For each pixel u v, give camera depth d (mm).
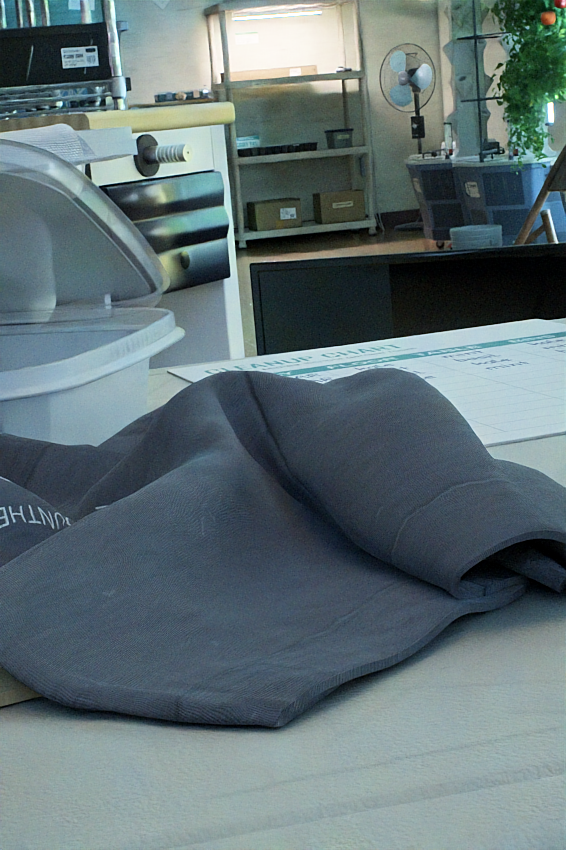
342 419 470
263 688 365
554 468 575
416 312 2842
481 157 8129
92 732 365
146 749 353
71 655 388
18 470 563
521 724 349
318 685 364
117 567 412
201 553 434
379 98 11041
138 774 340
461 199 8875
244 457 473
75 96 3920
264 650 392
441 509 420
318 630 403
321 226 10553
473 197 8291
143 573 416
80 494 550
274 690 363
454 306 2823
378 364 821
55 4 10445
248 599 425
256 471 481
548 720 350
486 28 10219
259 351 2921
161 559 422
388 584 429
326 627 405
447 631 412
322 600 424
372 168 11105
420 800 320
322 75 10401
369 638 395
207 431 473
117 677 381
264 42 10803
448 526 415
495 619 418
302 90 10911
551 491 515
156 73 10672
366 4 10922
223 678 373
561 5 6823
